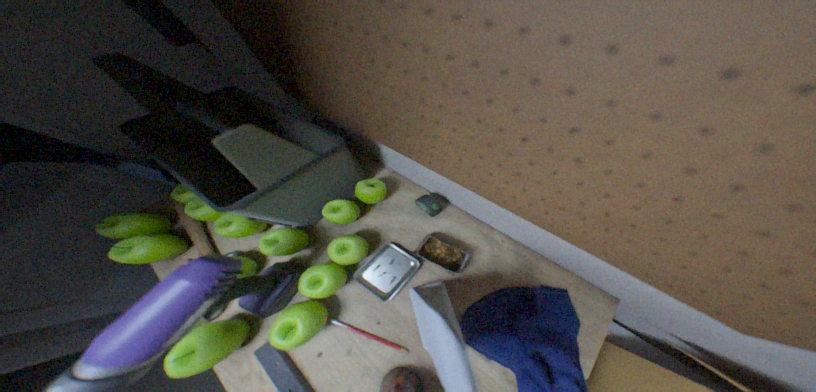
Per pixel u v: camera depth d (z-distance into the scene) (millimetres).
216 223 347
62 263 611
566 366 260
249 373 289
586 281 362
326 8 168
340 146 300
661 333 363
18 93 608
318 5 170
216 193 280
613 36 84
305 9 184
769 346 217
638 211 150
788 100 72
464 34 119
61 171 639
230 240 405
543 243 344
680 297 208
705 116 88
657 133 103
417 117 221
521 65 115
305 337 259
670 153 107
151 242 334
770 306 150
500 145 180
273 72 385
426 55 147
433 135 232
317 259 384
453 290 353
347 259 315
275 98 645
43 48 583
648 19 76
